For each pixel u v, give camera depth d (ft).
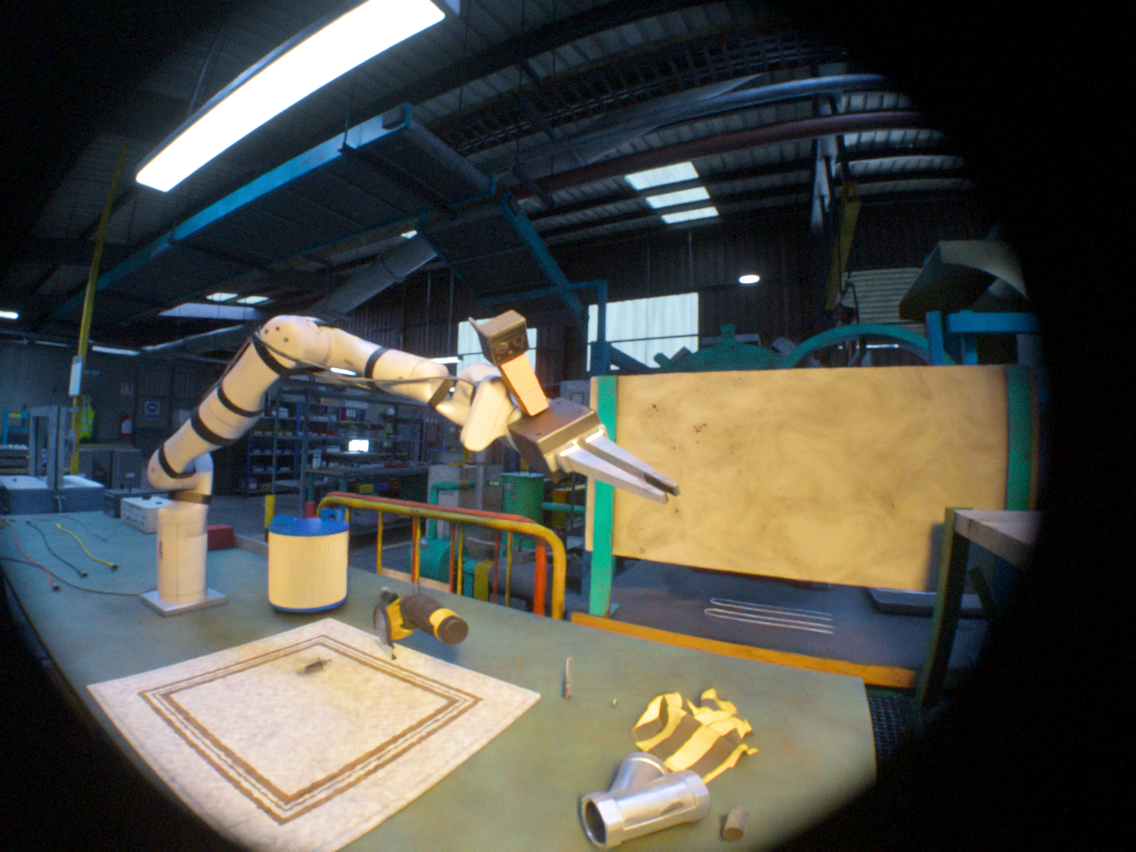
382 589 3.237
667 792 1.195
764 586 3.682
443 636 1.861
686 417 2.851
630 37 11.433
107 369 20.152
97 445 18.964
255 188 8.076
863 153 17.757
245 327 20.007
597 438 1.389
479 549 12.040
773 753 1.535
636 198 23.042
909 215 23.472
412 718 1.770
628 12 7.116
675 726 1.634
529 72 8.319
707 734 1.576
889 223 24.048
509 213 8.422
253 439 26.759
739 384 2.702
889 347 23.930
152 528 4.695
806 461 2.495
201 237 9.806
